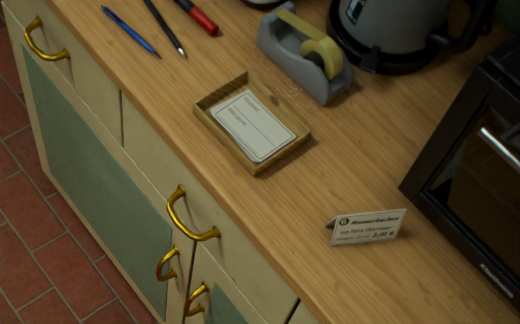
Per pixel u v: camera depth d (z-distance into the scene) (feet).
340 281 2.854
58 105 4.517
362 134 3.154
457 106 2.413
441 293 2.837
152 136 3.408
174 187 3.538
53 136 5.087
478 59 3.340
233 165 3.078
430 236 2.944
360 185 3.043
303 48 3.169
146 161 3.682
